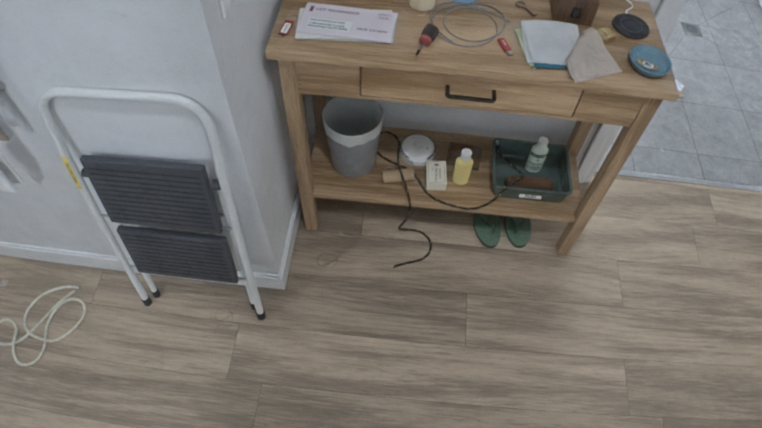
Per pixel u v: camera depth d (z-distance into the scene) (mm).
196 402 1553
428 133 1868
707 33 2601
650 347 1698
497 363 1656
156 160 1195
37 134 1191
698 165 2119
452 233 1901
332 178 1750
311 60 1215
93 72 1009
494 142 1768
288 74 1280
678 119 2253
